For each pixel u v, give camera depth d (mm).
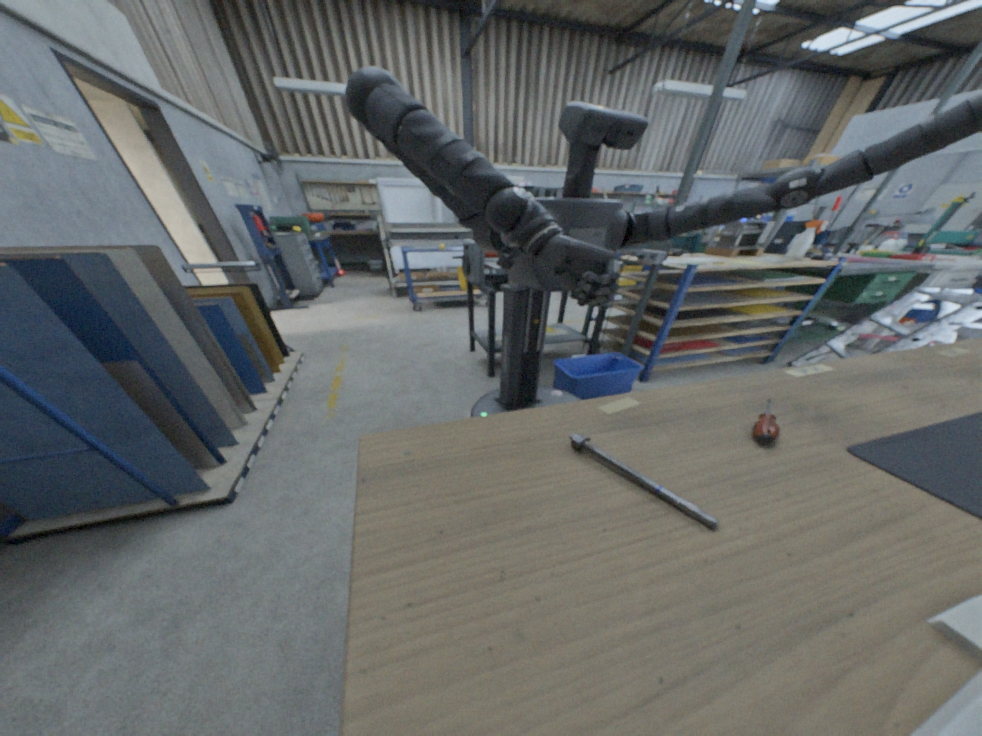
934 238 2583
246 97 4594
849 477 363
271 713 680
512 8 4622
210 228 2853
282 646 786
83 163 1605
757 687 201
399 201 5165
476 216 637
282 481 1274
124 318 1038
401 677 204
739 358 2171
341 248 6087
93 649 779
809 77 6411
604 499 334
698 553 281
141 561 978
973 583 258
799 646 220
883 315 1840
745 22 1120
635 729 184
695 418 469
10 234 1218
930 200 3709
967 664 211
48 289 841
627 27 5073
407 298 4121
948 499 332
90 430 941
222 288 1824
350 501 1186
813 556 278
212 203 2822
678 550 283
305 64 4510
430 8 4480
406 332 2914
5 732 654
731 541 291
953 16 4756
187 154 2589
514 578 261
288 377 1988
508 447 409
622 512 319
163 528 1081
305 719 672
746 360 2366
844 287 2194
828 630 228
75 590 901
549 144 5977
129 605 867
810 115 6966
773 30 5133
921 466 376
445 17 4565
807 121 7034
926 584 257
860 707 193
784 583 258
